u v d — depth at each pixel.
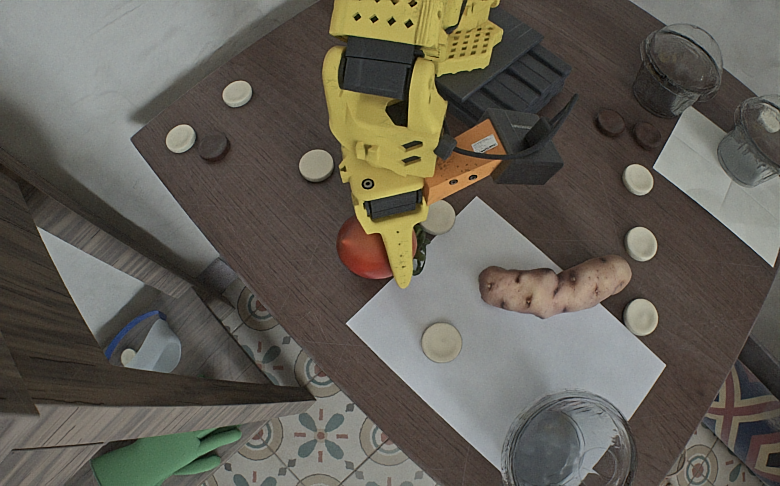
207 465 0.595
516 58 0.397
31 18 0.290
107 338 0.716
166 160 0.414
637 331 0.336
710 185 0.395
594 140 0.414
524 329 0.348
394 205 0.265
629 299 0.355
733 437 0.693
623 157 0.407
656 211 0.385
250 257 0.374
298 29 0.477
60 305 0.263
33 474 0.188
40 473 0.194
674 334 0.342
